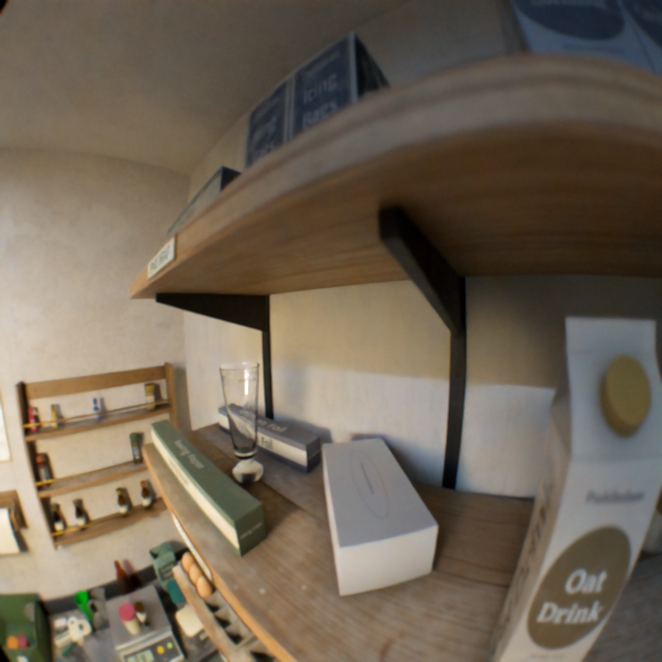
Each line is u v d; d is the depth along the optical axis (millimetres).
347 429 509
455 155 74
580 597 54
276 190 116
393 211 121
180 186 983
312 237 174
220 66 505
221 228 150
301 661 138
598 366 81
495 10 256
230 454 493
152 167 848
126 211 771
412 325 420
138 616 454
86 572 474
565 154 53
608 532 52
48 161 407
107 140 575
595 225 93
